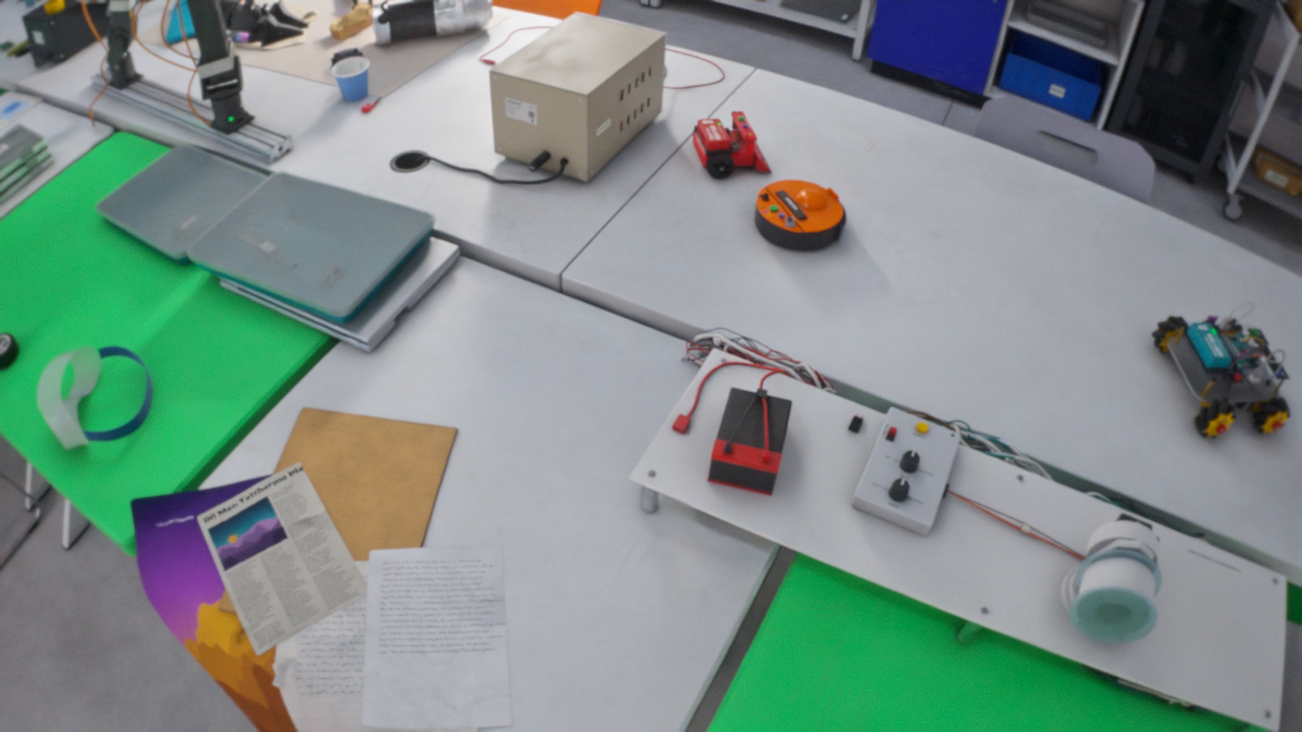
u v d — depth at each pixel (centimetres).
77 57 175.0
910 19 304.1
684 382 108.7
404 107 150.4
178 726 138.7
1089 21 295.1
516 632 83.9
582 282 118.0
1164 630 78.1
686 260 122.2
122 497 90.7
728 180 136.9
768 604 168.3
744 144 138.2
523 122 130.3
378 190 131.7
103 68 168.7
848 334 113.3
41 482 169.7
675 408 97.5
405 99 152.6
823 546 85.6
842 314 116.0
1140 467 99.2
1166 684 73.6
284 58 166.0
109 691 141.0
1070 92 298.0
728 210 131.1
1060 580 82.9
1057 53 316.1
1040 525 87.8
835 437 95.6
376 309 111.9
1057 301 121.0
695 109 152.6
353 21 171.5
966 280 122.8
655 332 114.7
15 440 94.8
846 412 98.2
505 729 76.4
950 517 88.4
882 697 80.2
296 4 188.0
